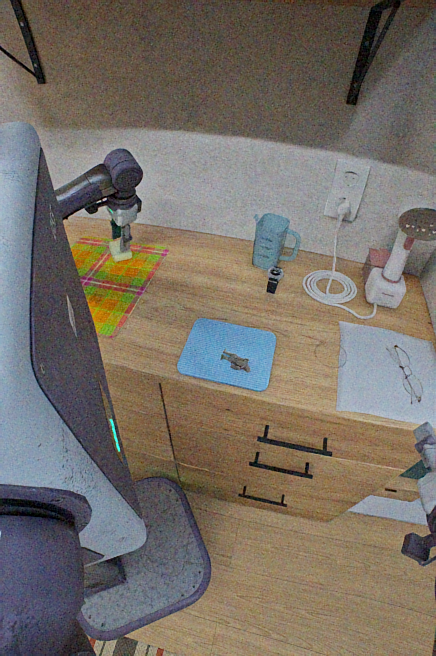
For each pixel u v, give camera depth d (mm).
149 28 603
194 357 650
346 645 969
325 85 611
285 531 1226
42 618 88
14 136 202
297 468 828
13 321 94
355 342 696
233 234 951
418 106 592
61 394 123
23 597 86
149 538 973
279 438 723
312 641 975
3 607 81
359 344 693
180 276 822
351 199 770
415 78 560
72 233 950
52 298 158
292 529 1231
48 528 108
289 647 963
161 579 893
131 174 631
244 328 707
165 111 730
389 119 625
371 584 1088
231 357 627
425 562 296
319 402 596
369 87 592
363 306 777
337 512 1051
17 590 85
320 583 1093
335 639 979
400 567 1125
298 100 647
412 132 629
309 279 826
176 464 1056
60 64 689
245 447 801
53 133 826
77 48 657
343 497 925
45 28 642
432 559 290
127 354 653
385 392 612
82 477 128
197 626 995
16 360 87
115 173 613
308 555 1162
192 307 749
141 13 587
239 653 949
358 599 1056
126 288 782
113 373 692
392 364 659
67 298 213
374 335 713
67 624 101
